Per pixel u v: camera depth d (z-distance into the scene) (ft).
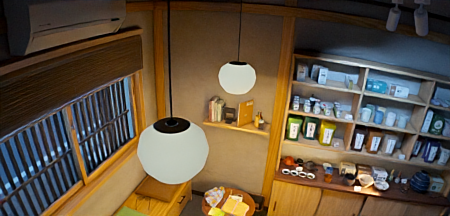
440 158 6.424
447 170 6.825
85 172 6.342
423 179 6.740
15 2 3.188
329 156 8.161
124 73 6.921
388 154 6.853
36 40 3.558
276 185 7.913
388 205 7.056
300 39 7.008
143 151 2.819
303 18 6.743
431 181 6.843
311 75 7.083
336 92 7.276
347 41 6.631
